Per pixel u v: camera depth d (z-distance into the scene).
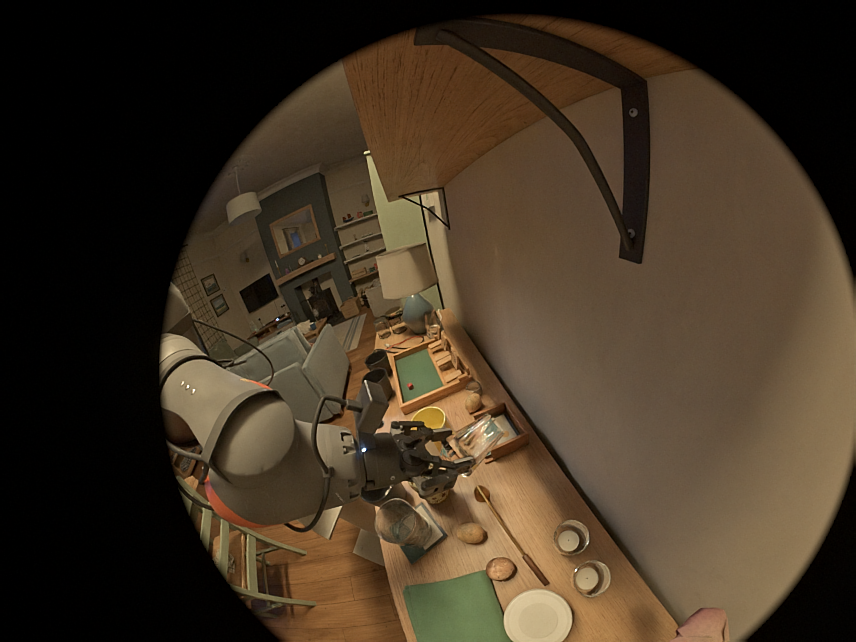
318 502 0.159
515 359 0.551
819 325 0.051
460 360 0.688
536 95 0.067
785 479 0.079
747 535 0.107
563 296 0.287
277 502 0.116
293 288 2.988
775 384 0.087
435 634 0.200
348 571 0.760
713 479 0.147
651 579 0.263
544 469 0.455
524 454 0.488
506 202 0.316
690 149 0.077
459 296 0.933
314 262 2.893
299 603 0.461
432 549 0.331
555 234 0.249
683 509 0.187
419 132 0.159
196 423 0.067
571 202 0.201
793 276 0.059
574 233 0.220
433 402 0.632
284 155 1.196
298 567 0.685
